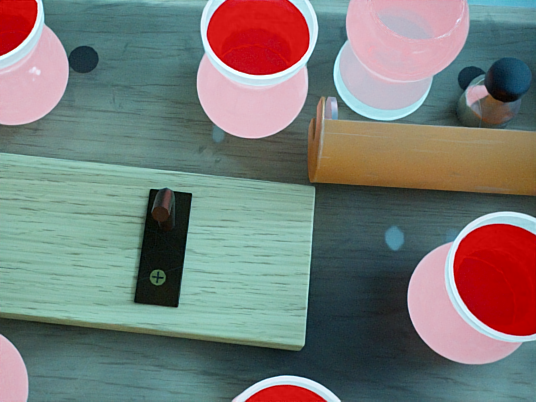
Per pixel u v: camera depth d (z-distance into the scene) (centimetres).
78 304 41.2
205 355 42.3
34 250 42.2
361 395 41.6
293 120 46.8
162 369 42.1
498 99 42.8
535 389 41.9
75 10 49.0
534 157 40.5
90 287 41.5
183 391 41.7
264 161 45.9
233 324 41.0
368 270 43.8
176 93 47.3
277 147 46.2
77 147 46.1
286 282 41.7
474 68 47.9
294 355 42.3
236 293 41.5
